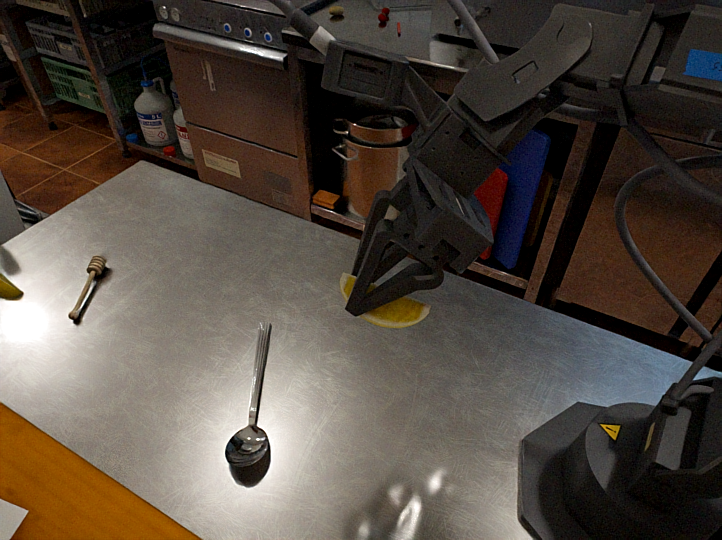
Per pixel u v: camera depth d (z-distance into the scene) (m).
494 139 0.313
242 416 0.586
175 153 2.507
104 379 0.621
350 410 0.592
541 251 1.655
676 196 1.346
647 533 0.431
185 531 0.260
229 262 0.771
